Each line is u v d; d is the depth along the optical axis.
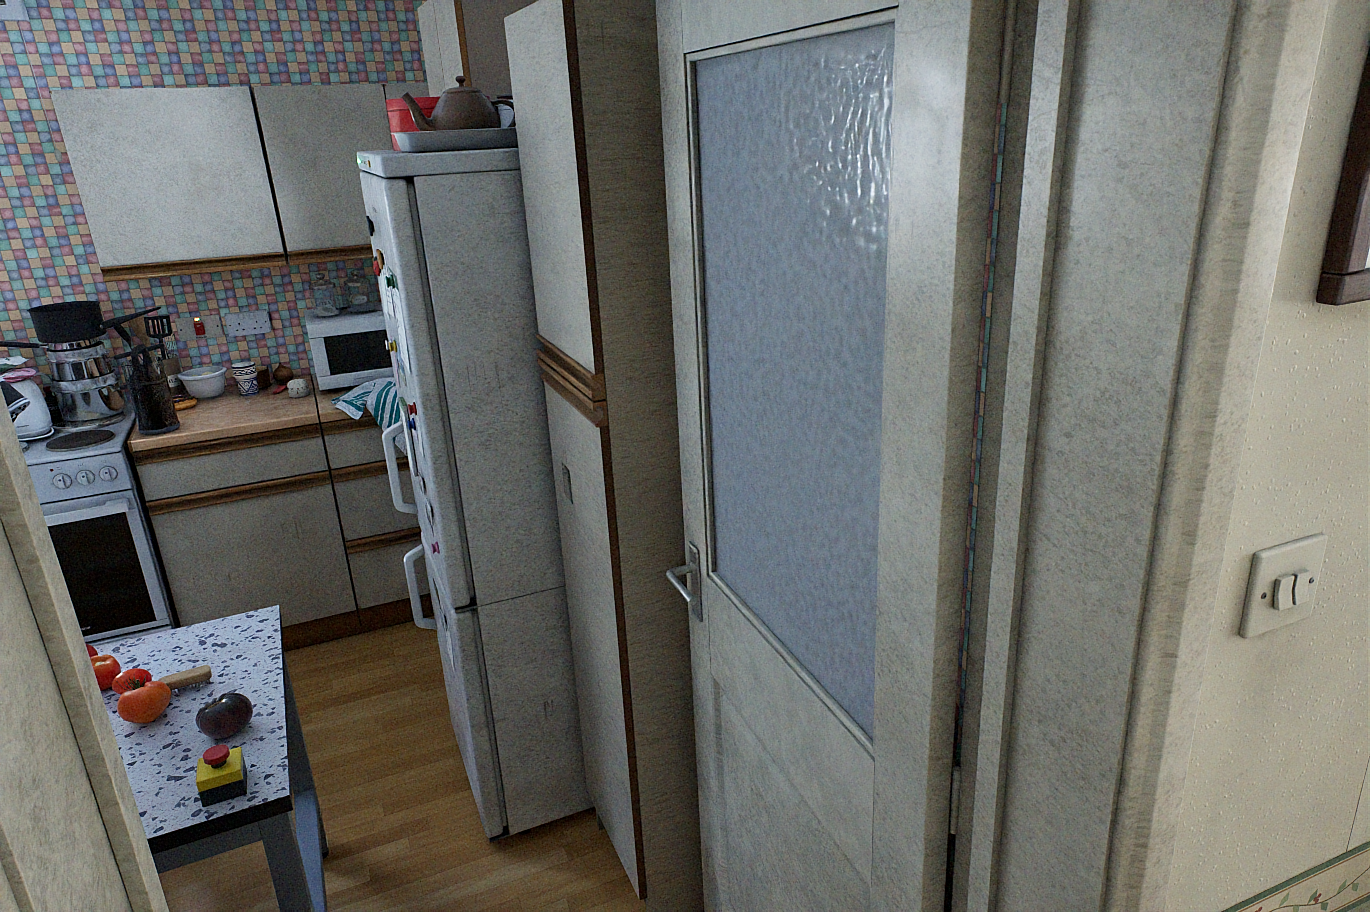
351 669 3.244
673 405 1.716
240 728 1.728
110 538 2.927
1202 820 0.906
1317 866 1.026
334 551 3.286
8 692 0.495
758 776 1.580
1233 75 0.620
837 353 1.097
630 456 1.712
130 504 2.918
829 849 1.351
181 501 3.043
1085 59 0.718
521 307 1.981
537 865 2.346
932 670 0.993
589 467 1.787
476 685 2.223
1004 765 0.967
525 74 1.693
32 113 3.039
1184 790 0.878
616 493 1.725
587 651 2.104
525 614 2.216
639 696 1.892
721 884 1.897
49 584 0.552
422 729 2.899
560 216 1.652
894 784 1.118
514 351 2.005
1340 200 0.699
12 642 0.513
